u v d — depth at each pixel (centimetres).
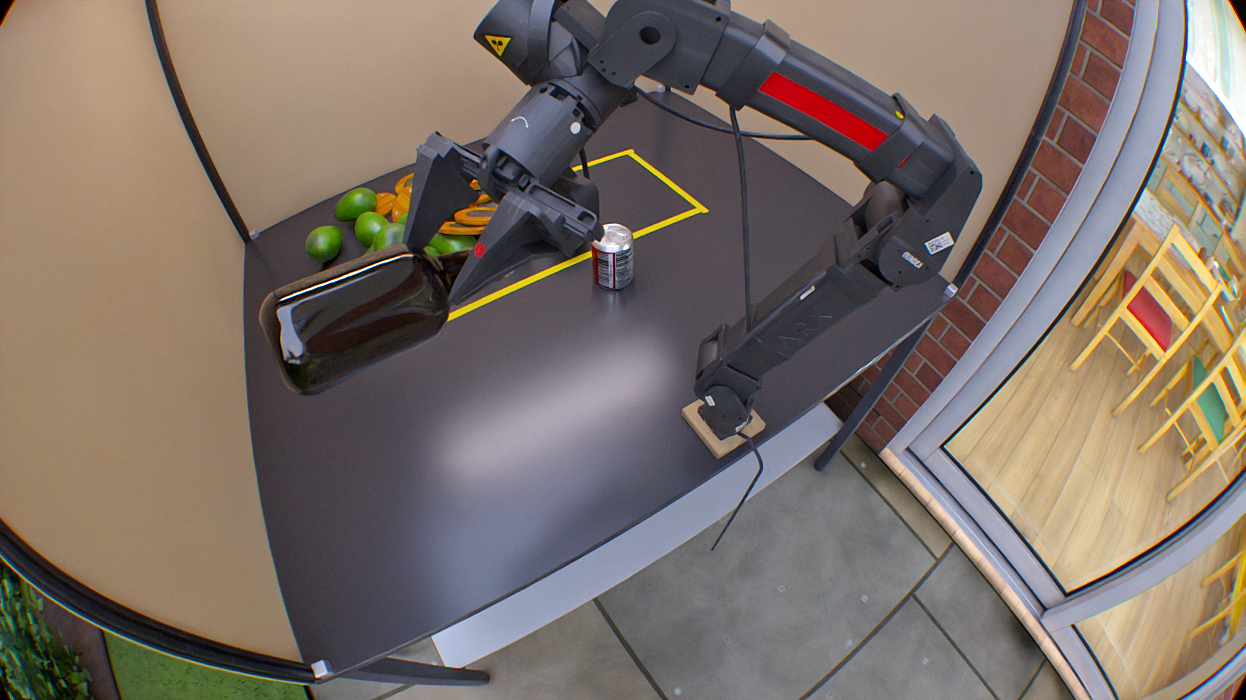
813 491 141.0
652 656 113.0
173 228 55.1
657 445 63.2
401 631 47.7
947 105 66.1
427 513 57.0
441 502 58.0
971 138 65.2
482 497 58.6
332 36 75.6
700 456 62.2
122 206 38.9
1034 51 46.3
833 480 142.9
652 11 24.8
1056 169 64.1
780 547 130.7
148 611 23.0
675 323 76.0
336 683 102.5
